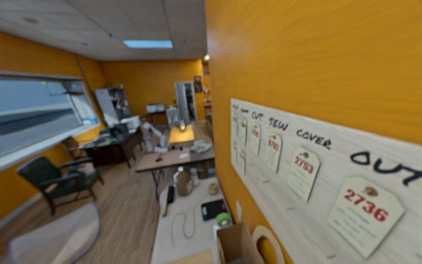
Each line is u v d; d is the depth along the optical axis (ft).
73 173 7.199
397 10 0.482
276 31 1.072
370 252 0.619
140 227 6.107
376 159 0.566
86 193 8.339
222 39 2.349
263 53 1.274
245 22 1.516
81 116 13.839
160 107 19.251
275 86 1.174
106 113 14.788
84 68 13.546
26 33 7.929
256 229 1.852
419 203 0.471
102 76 16.436
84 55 13.465
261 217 1.815
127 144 10.461
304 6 0.817
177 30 8.758
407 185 0.492
